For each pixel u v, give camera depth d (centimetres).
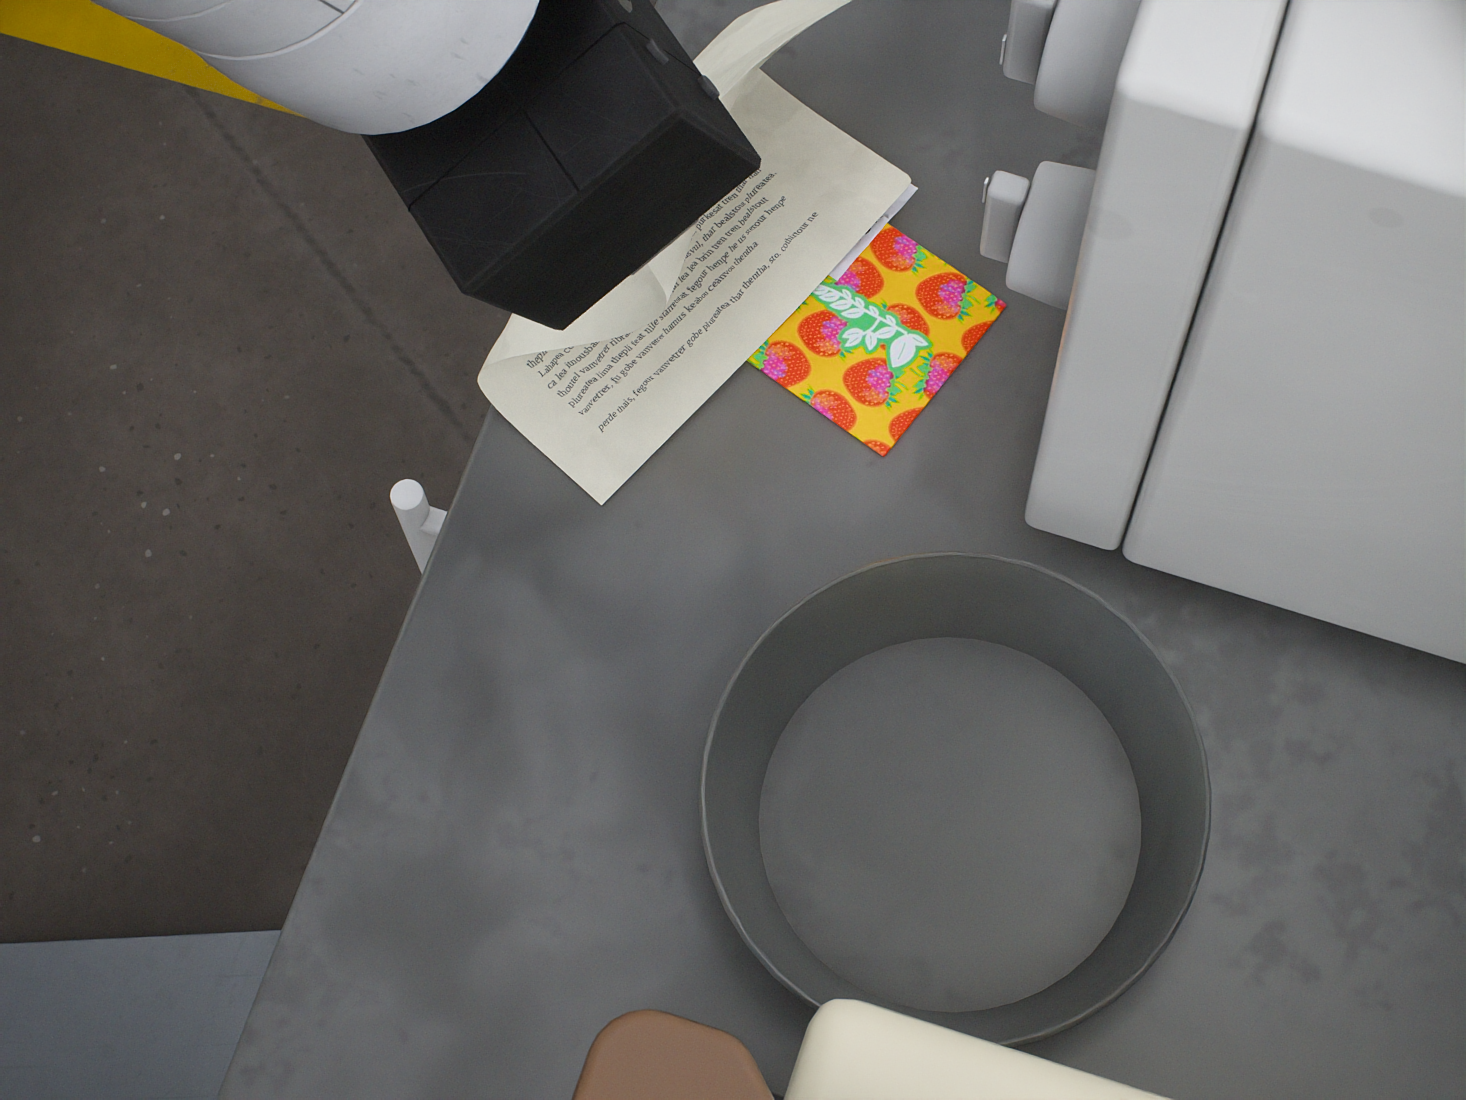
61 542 172.0
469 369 177.1
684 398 77.7
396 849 72.6
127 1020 158.7
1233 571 72.5
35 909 162.5
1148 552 73.3
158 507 173.0
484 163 51.7
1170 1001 71.2
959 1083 49.1
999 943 71.5
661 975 71.3
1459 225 51.7
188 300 178.9
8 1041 158.0
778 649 72.2
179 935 160.9
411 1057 70.3
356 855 72.5
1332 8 51.8
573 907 72.0
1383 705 74.5
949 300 79.1
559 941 71.6
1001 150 81.3
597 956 71.5
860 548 76.2
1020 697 74.2
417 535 87.7
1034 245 67.5
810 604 72.2
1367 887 72.5
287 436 175.1
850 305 79.0
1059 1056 70.6
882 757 73.5
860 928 71.6
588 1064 47.3
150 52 186.5
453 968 71.3
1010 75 61.7
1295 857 72.8
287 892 163.2
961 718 73.9
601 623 75.2
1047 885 72.1
